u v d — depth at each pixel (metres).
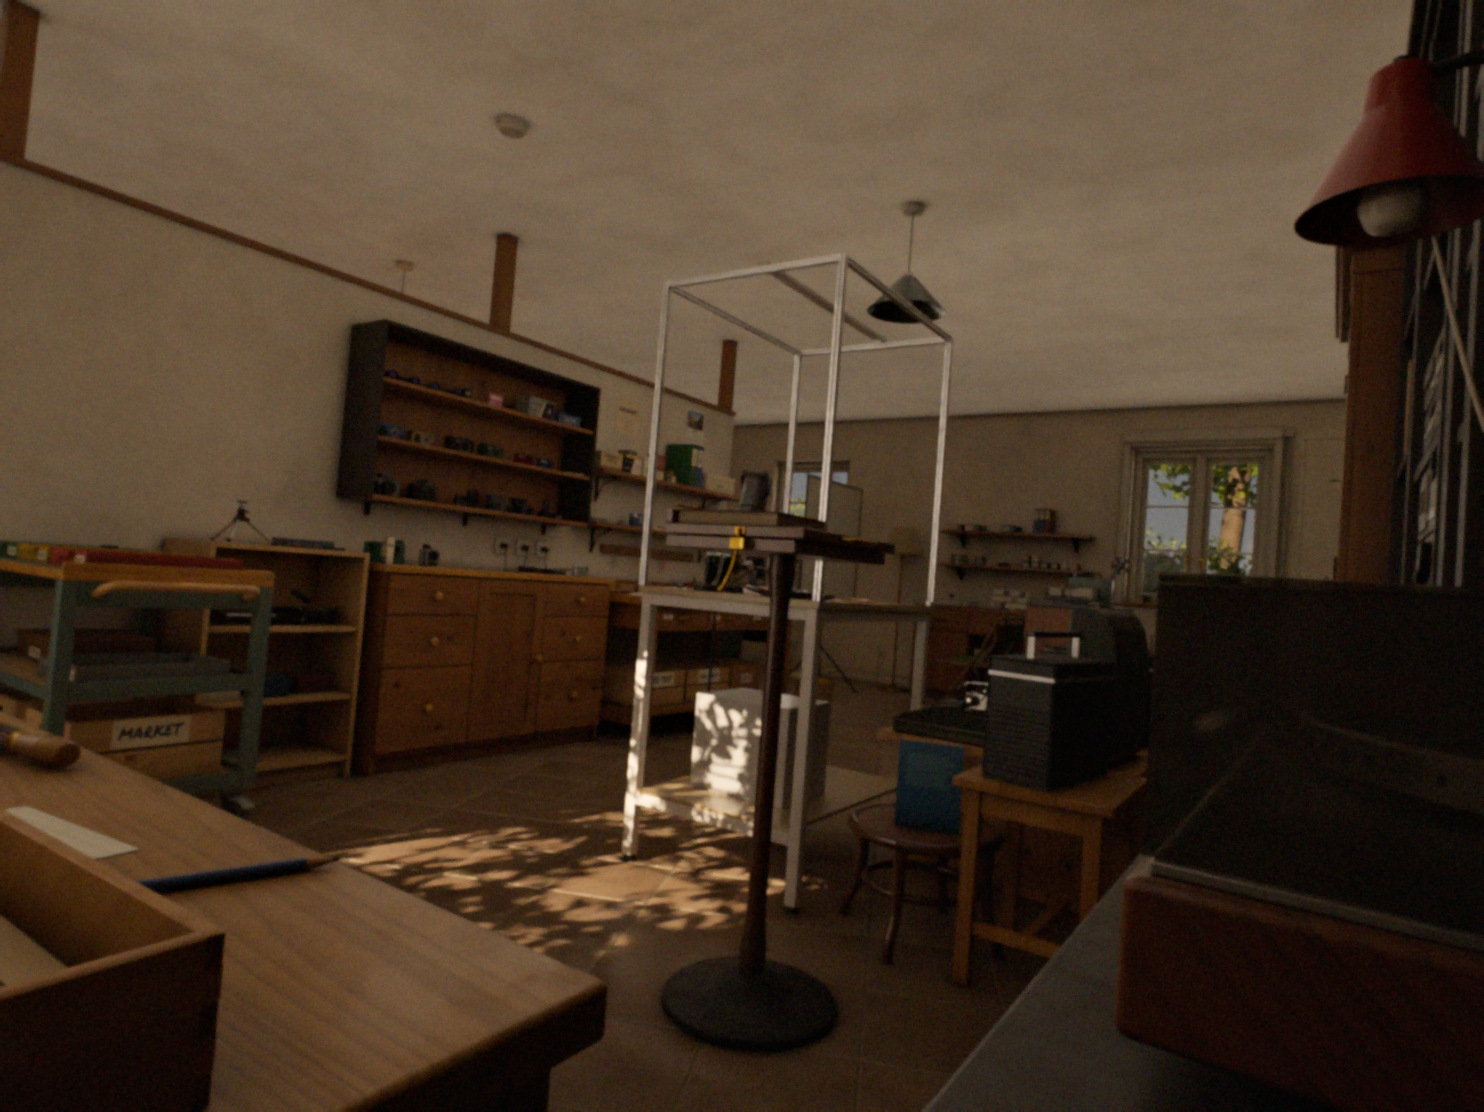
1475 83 1.005
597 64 2.905
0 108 2.780
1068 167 3.345
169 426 3.214
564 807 3.267
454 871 2.514
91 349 3.003
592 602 4.455
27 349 2.858
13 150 2.812
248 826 0.541
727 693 2.858
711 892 2.507
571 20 2.681
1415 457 1.567
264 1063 0.297
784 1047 1.690
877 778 3.138
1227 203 3.536
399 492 3.997
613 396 5.151
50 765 0.633
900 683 8.243
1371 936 0.204
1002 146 3.228
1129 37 2.557
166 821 0.539
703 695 2.799
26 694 2.794
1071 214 3.746
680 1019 1.741
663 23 2.661
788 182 3.653
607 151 3.506
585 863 2.669
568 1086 1.520
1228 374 6.028
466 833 2.869
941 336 3.083
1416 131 0.602
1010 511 7.777
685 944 2.141
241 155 3.803
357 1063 0.301
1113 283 4.504
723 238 4.312
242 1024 0.320
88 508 3.018
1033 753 1.997
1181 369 5.995
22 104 2.826
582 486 4.712
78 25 2.914
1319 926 0.209
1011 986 2.049
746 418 9.089
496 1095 0.325
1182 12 2.433
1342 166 0.628
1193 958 0.223
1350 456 2.155
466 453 4.020
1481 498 0.830
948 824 2.258
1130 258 4.166
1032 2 2.440
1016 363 6.169
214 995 0.272
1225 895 0.223
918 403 7.723
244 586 2.516
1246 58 2.611
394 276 5.309
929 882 2.742
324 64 3.034
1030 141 3.178
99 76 3.232
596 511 5.079
